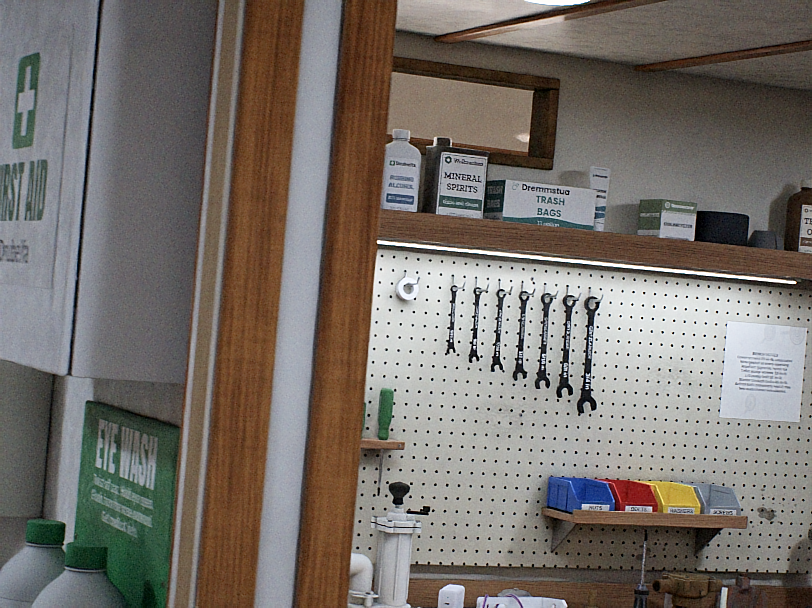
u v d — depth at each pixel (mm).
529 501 3903
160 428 1728
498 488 3874
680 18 3329
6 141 1829
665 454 4029
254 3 1473
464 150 3733
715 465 4080
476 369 3845
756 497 4124
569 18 3366
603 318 3958
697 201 4068
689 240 3922
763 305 4115
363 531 3758
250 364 1482
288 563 1513
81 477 1949
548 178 3923
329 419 1510
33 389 2105
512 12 3418
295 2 1487
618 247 3785
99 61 1602
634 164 4003
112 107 1608
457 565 3870
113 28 1606
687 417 4048
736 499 3978
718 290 4068
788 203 4085
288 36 1485
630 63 3964
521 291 3868
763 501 4132
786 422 4149
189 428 1524
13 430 2098
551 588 3936
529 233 3705
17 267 1750
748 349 4102
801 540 4175
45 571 1831
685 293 4035
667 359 4023
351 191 1511
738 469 4103
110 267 1612
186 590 1501
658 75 4019
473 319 3839
